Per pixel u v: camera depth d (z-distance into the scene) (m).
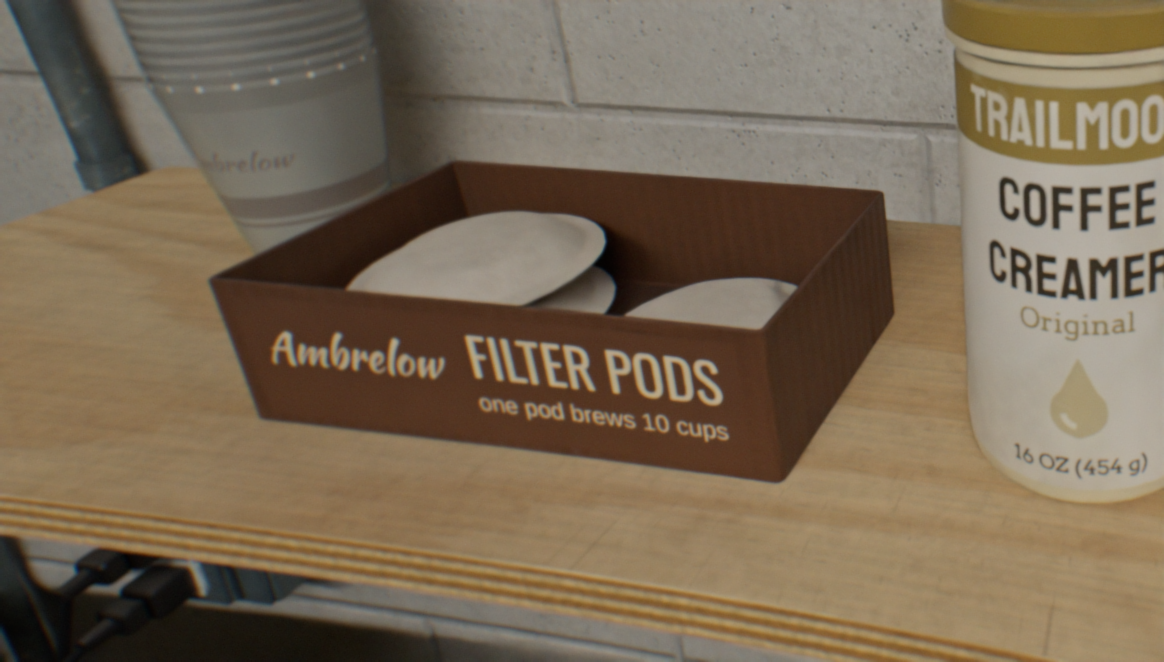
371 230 0.404
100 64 0.595
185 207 0.549
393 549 0.306
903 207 0.498
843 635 0.273
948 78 0.465
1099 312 0.278
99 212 0.548
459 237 0.386
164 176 0.592
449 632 0.717
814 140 0.496
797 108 0.492
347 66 0.463
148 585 0.639
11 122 0.629
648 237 0.429
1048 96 0.258
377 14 0.534
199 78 0.430
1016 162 0.269
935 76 0.466
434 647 0.727
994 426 0.311
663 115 0.514
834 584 0.281
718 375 0.308
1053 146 0.262
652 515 0.310
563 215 0.426
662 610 0.287
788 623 0.276
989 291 0.294
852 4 0.463
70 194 0.641
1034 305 0.283
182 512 0.326
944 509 0.306
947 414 0.349
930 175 0.487
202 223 0.529
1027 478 0.307
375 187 0.492
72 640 0.828
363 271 0.402
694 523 0.306
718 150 0.513
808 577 0.284
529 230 0.389
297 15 0.443
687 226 0.422
